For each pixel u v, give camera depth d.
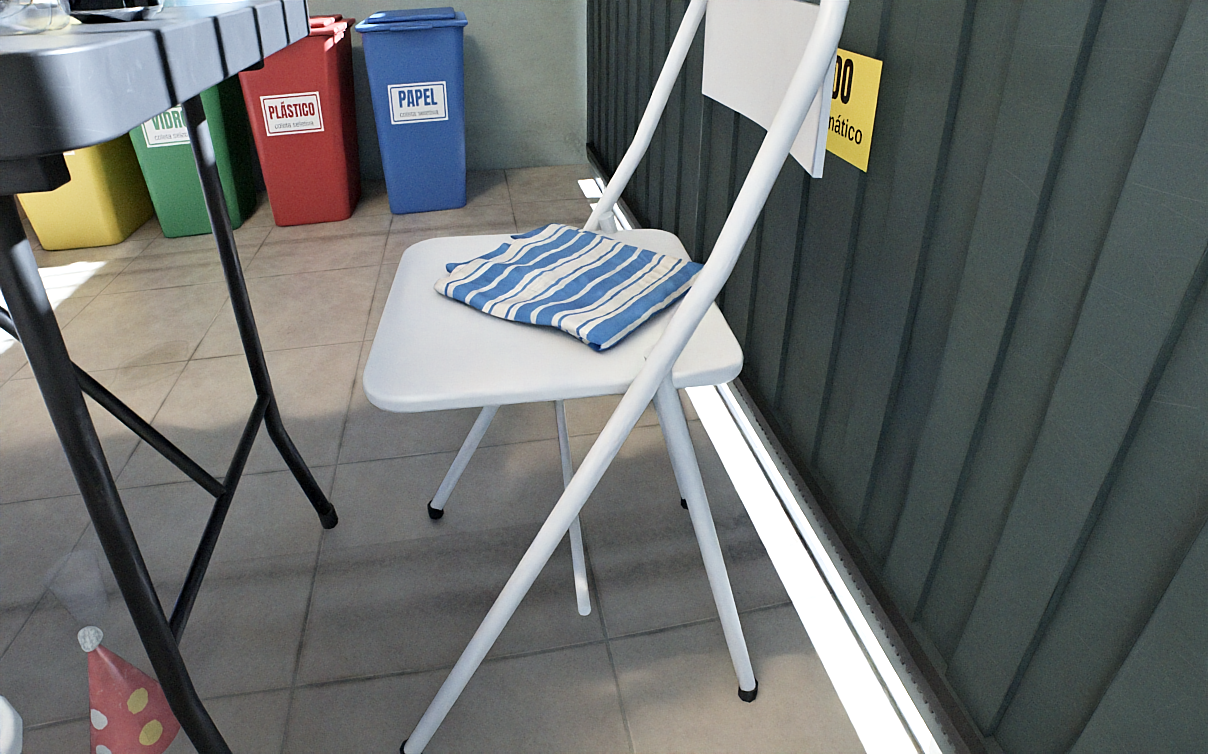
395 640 0.911
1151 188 0.442
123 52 0.343
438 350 0.641
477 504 1.147
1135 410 0.469
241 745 0.772
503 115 2.738
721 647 0.911
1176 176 0.425
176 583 0.975
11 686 0.826
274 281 1.901
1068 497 0.537
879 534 0.866
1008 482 0.623
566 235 0.863
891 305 0.785
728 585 0.742
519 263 0.783
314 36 2.000
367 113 2.614
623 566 1.035
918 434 0.768
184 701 0.589
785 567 1.031
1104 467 0.500
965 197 0.653
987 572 0.644
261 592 0.970
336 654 0.888
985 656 0.652
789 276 1.055
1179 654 0.449
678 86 1.523
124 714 0.728
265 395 0.920
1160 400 0.460
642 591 0.994
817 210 0.968
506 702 0.839
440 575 1.013
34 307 0.429
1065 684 0.563
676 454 0.647
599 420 1.352
